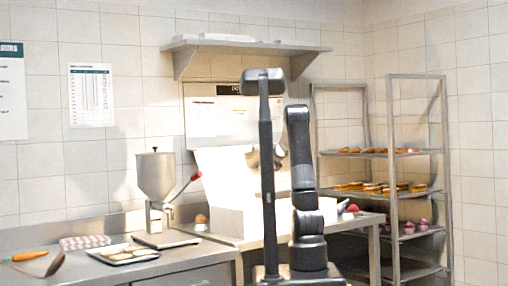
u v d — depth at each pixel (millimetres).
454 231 3165
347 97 3564
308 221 2125
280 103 3225
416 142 3351
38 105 2462
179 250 2240
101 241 2390
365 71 3656
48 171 2483
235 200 2681
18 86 2411
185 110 2866
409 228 3081
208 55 2970
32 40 2451
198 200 2924
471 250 3082
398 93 3444
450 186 3173
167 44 2727
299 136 2198
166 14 2830
